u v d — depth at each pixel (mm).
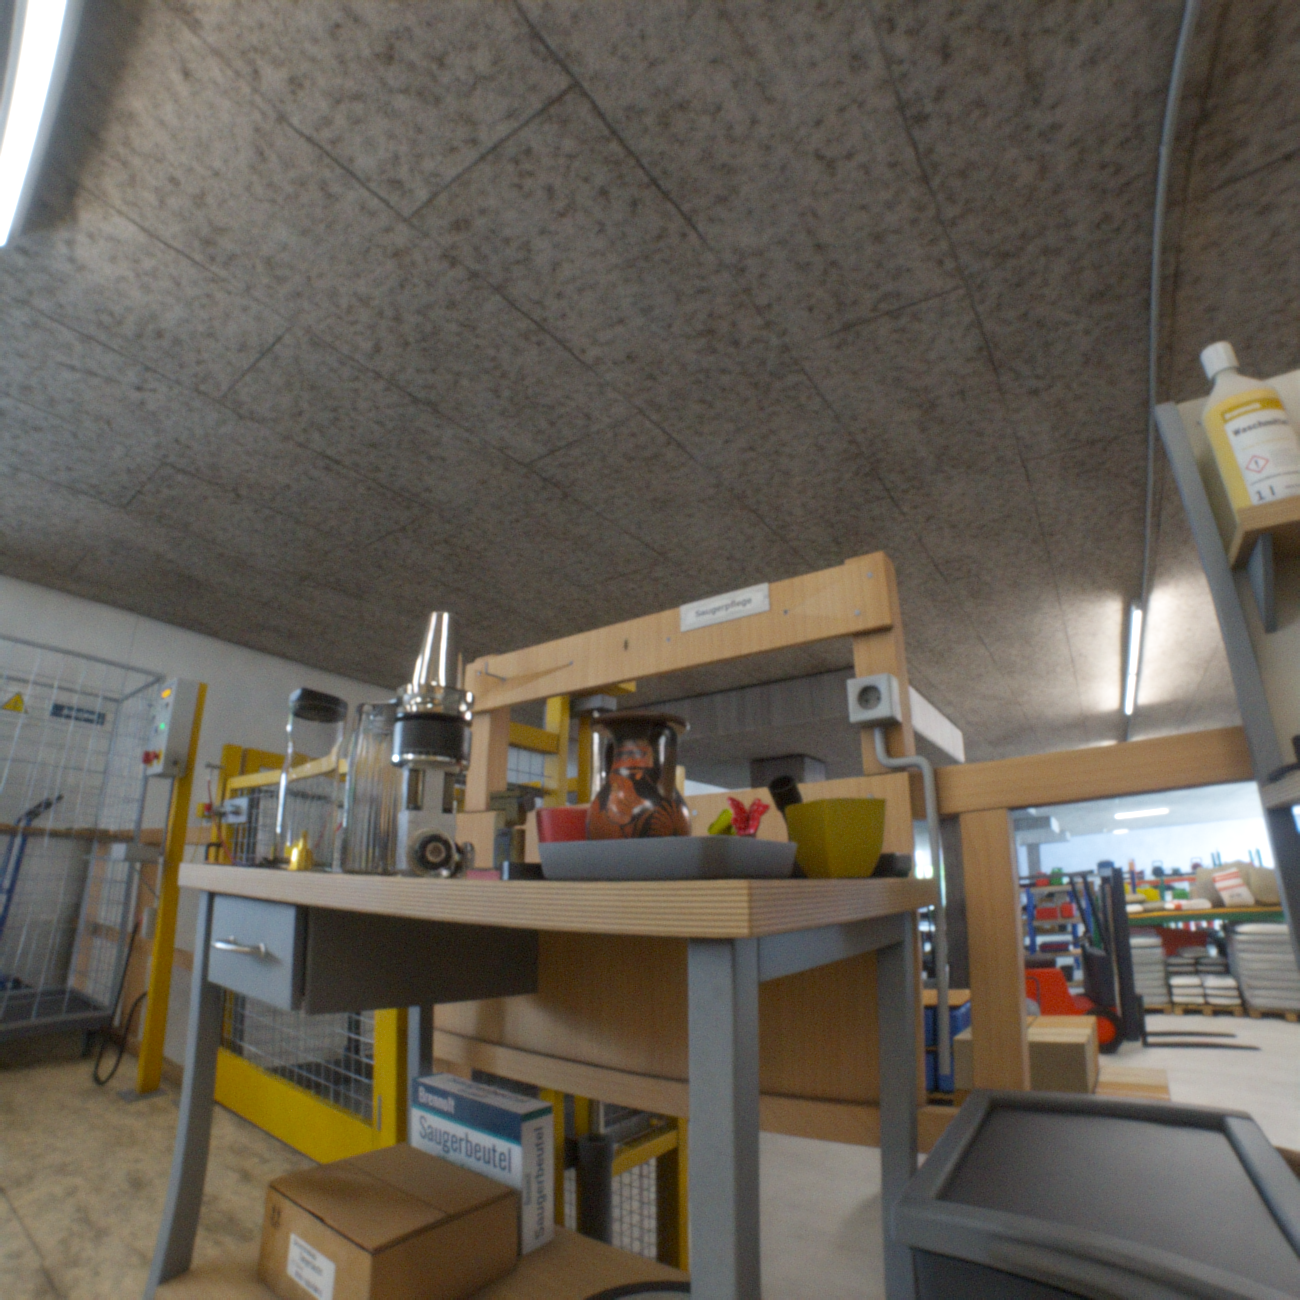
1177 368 1926
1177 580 3449
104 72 1162
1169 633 4249
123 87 1181
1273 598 710
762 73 1188
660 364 2065
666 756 812
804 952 587
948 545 3180
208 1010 970
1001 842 916
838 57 1155
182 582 3436
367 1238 762
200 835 2438
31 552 3009
